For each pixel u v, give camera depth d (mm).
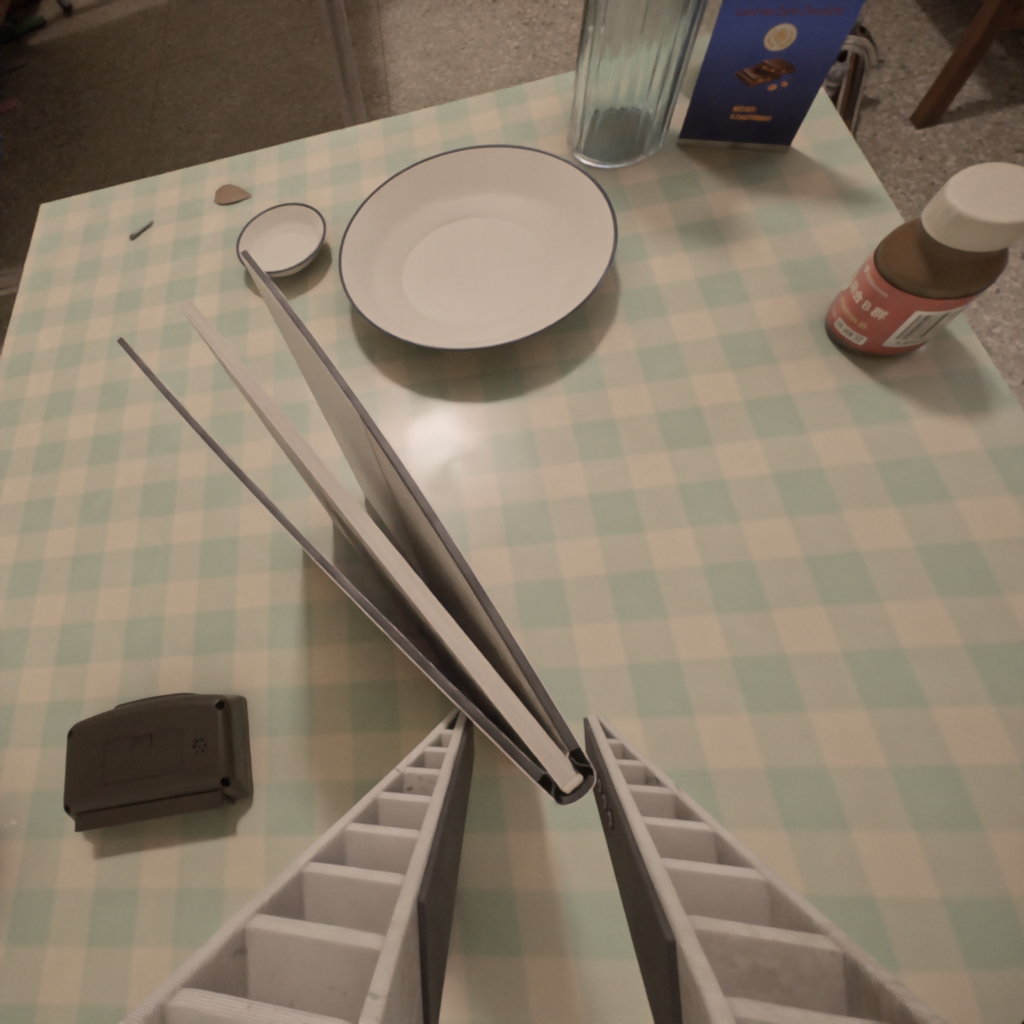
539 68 1673
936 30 1404
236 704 358
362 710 356
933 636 307
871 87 1379
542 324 402
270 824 342
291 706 366
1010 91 1290
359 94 1112
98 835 361
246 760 351
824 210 423
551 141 513
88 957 335
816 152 445
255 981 69
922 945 262
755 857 81
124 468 473
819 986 64
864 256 402
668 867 79
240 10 2180
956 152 1260
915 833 278
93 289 572
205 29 2182
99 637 416
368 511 409
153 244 579
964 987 254
